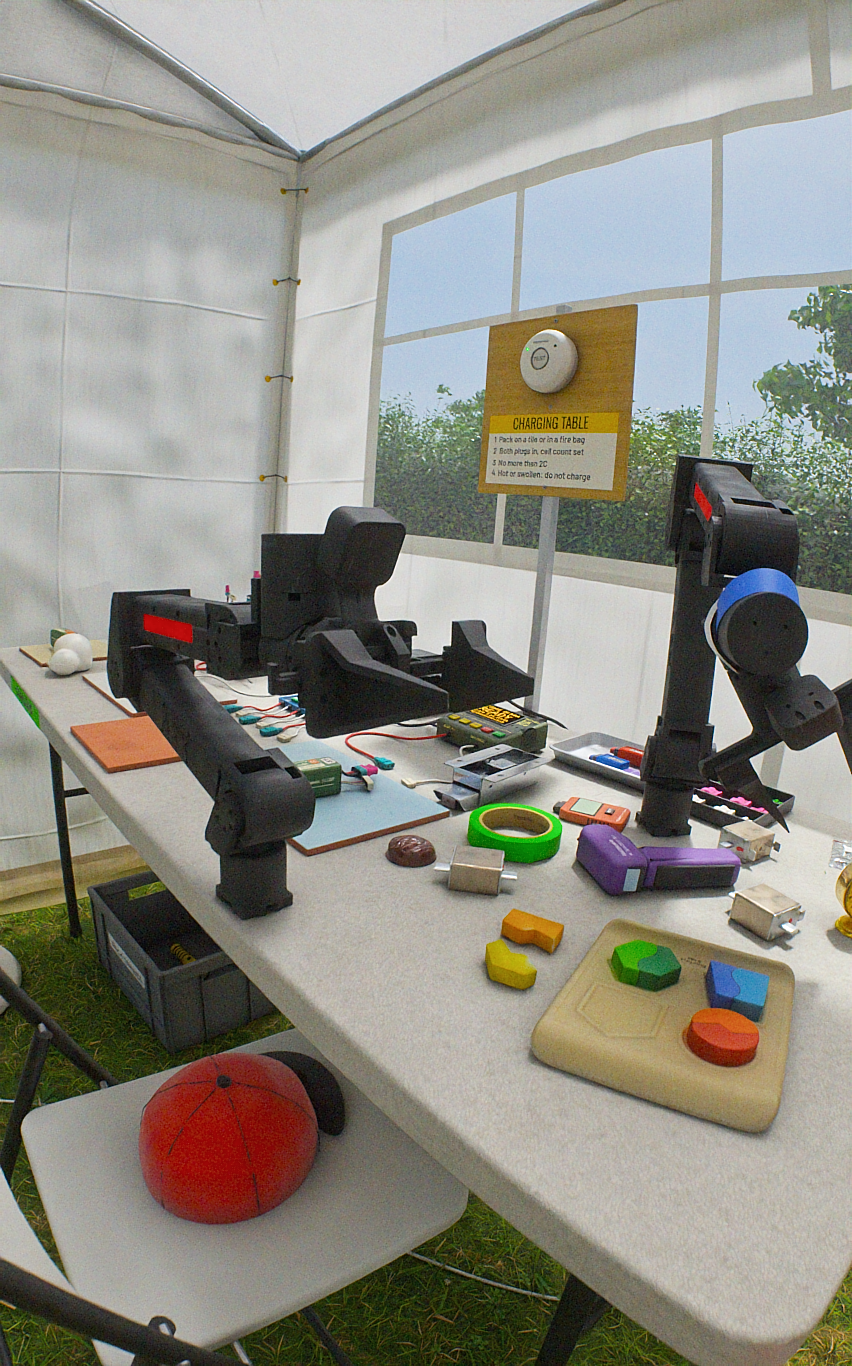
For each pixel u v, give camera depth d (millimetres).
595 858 703
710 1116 385
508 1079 430
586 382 1099
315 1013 494
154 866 733
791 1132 371
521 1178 349
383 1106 440
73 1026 1340
